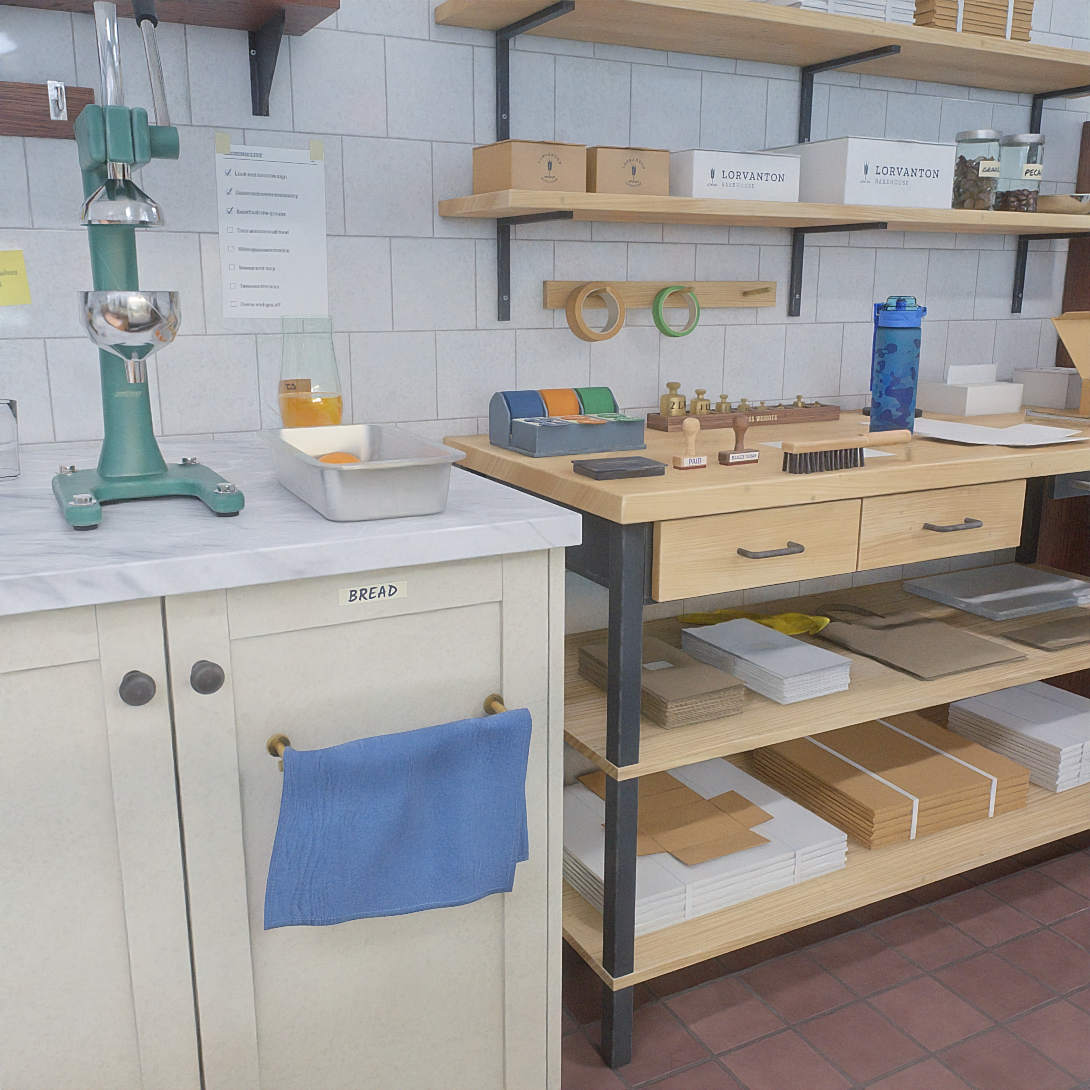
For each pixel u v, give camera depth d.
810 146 1.945
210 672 1.040
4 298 1.563
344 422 1.837
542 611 1.239
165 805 1.081
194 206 1.656
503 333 1.939
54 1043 1.088
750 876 1.813
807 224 2.063
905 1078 1.636
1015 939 1.983
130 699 1.011
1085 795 2.193
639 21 1.743
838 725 1.717
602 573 1.589
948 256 2.396
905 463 1.652
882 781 2.073
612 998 1.622
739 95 2.062
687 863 1.793
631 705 1.519
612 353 2.051
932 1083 1.626
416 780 1.139
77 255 1.596
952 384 2.279
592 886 1.800
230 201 1.677
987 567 2.535
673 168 1.840
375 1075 1.276
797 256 2.186
